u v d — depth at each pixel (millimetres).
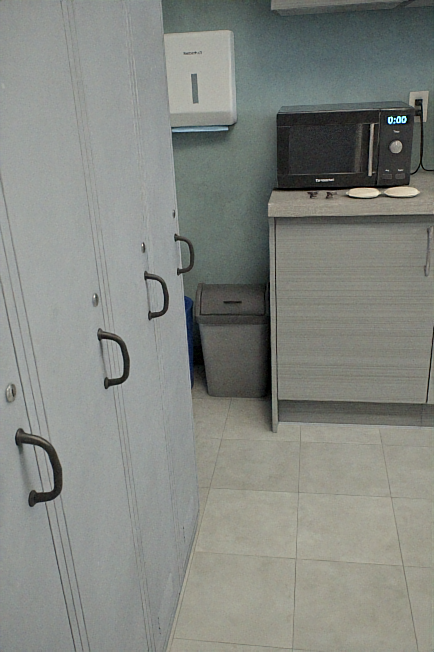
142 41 1228
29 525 757
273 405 2369
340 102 2440
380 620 1590
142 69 1230
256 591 1698
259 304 2505
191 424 1781
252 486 2120
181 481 1651
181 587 1716
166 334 1460
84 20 918
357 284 2125
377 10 2293
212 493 2097
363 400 2303
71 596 893
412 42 2319
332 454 2267
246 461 2255
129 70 1144
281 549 1840
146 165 1268
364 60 2367
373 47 2345
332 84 2418
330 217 2046
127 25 1131
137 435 1225
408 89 2385
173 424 1546
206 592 1704
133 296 1187
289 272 2144
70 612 890
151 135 1305
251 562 1798
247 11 2358
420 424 2382
